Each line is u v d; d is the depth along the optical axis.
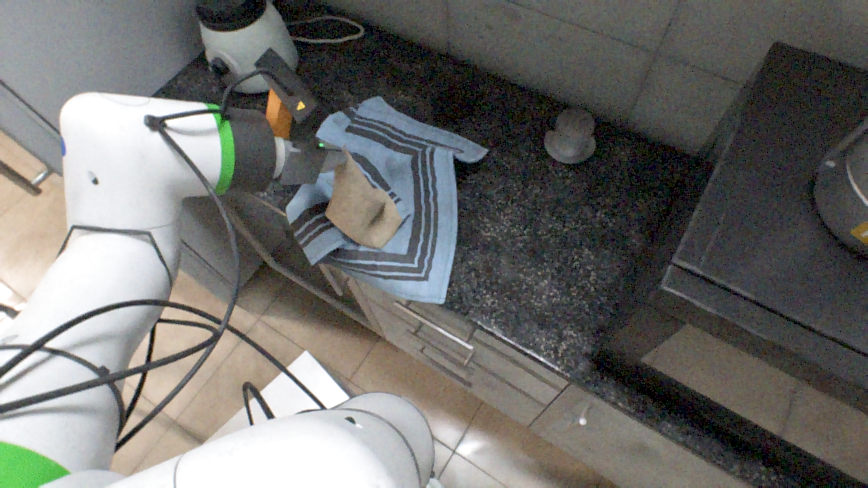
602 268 0.773
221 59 0.903
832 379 0.416
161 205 0.492
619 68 0.822
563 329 0.730
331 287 1.585
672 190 0.833
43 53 0.847
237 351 1.607
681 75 0.769
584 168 0.863
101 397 0.315
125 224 0.474
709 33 0.694
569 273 0.771
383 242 0.802
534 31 0.858
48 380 0.288
